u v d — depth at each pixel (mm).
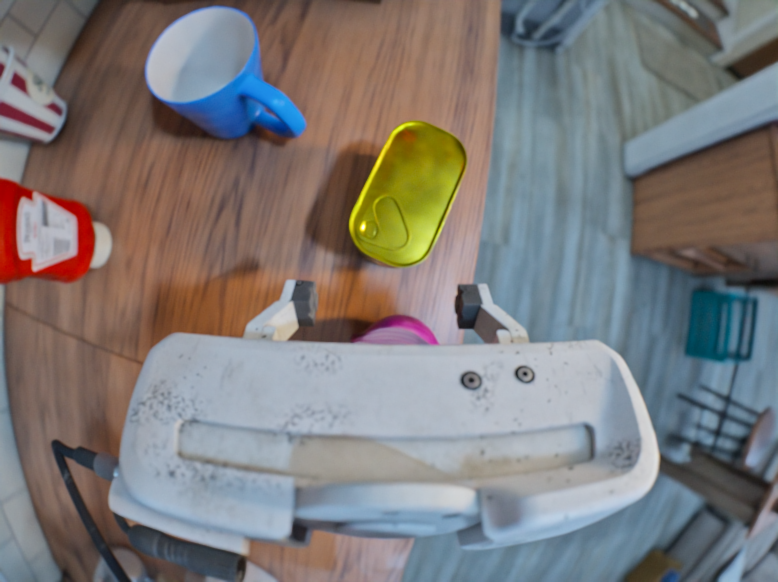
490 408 108
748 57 1142
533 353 125
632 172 1250
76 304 284
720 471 977
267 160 302
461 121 315
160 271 293
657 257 1221
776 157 511
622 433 93
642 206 1223
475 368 120
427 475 92
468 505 79
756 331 1369
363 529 83
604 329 1273
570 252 1267
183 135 297
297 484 86
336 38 308
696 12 1193
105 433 283
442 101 314
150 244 293
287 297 159
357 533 89
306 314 163
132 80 292
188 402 103
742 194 678
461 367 121
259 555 292
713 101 722
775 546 913
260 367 117
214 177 298
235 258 299
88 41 286
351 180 307
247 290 299
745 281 1185
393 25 313
